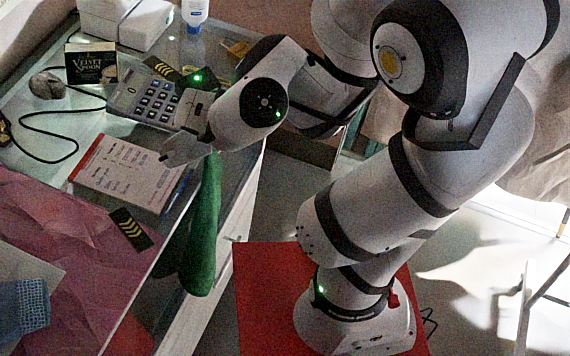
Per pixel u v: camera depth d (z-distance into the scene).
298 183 2.443
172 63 2.349
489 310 2.119
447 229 2.349
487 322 2.086
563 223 2.314
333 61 0.775
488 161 0.601
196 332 1.789
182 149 1.024
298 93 0.920
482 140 0.579
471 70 0.545
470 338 2.040
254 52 0.919
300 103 0.925
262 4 2.081
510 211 2.428
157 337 1.377
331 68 0.794
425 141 0.648
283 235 2.273
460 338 2.038
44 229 1.088
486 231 2.356
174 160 1.033
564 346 2.034
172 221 1.133
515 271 2.239
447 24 0.525
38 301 0.968
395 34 0.545
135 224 1.110
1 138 1.209
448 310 2.110
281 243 1.203
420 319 1.113
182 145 1.025
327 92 0.924
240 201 1.716
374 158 0.771
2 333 0.928
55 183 1.656
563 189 2.036
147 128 1.524
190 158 1.025
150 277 1.493
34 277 1.021
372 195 0.748
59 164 1.676
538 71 1.787
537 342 2.041
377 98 2.088
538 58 1.757
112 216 1.114
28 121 1.504
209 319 2.023
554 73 1.760
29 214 1.106
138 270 1.051
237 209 1.718
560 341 2.047
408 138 0.646
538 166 1.975
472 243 2.313
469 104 0.580
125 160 1.202
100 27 1.420
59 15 1.470
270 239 2.256
